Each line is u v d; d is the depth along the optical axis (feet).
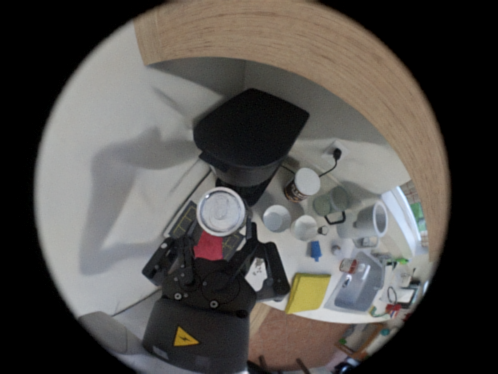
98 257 0.567
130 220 0.921
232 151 0.680
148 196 1.039
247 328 0.171
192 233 0.462
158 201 1.224
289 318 3.328
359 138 0.893
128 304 1.223
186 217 1.627
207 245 1.473
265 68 0.877
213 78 0.804
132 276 1.225
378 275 1.471
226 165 0.665
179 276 0.269
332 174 1.579
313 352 2.131
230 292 0.261
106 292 0.638
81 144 0.248
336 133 1.066
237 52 0.176
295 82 0.869
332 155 1.317
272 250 0.377
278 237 1.616
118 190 0.672
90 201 0.440
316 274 1.433
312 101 0.950
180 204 1.715
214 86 0.892
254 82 1.105
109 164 0.511
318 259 1.383
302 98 0.989
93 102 0.188
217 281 0.266
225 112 0.790
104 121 0.330
